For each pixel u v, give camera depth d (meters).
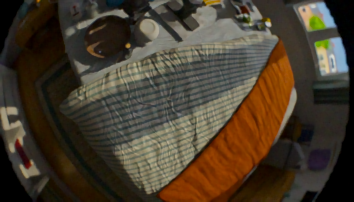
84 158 0.855
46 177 0.498
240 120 0.609
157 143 0.473
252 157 0.648
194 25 0.600
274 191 0.947
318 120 1.177
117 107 0.410
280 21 1.219
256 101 0.665
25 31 0.291
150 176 0.448
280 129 0.810
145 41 0.470
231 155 0.585
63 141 0.792
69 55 0.422
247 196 1.194
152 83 0.467
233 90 0.612
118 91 0.413
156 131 0.475
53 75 0.783
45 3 0.320
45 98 0.742
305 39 1.008
